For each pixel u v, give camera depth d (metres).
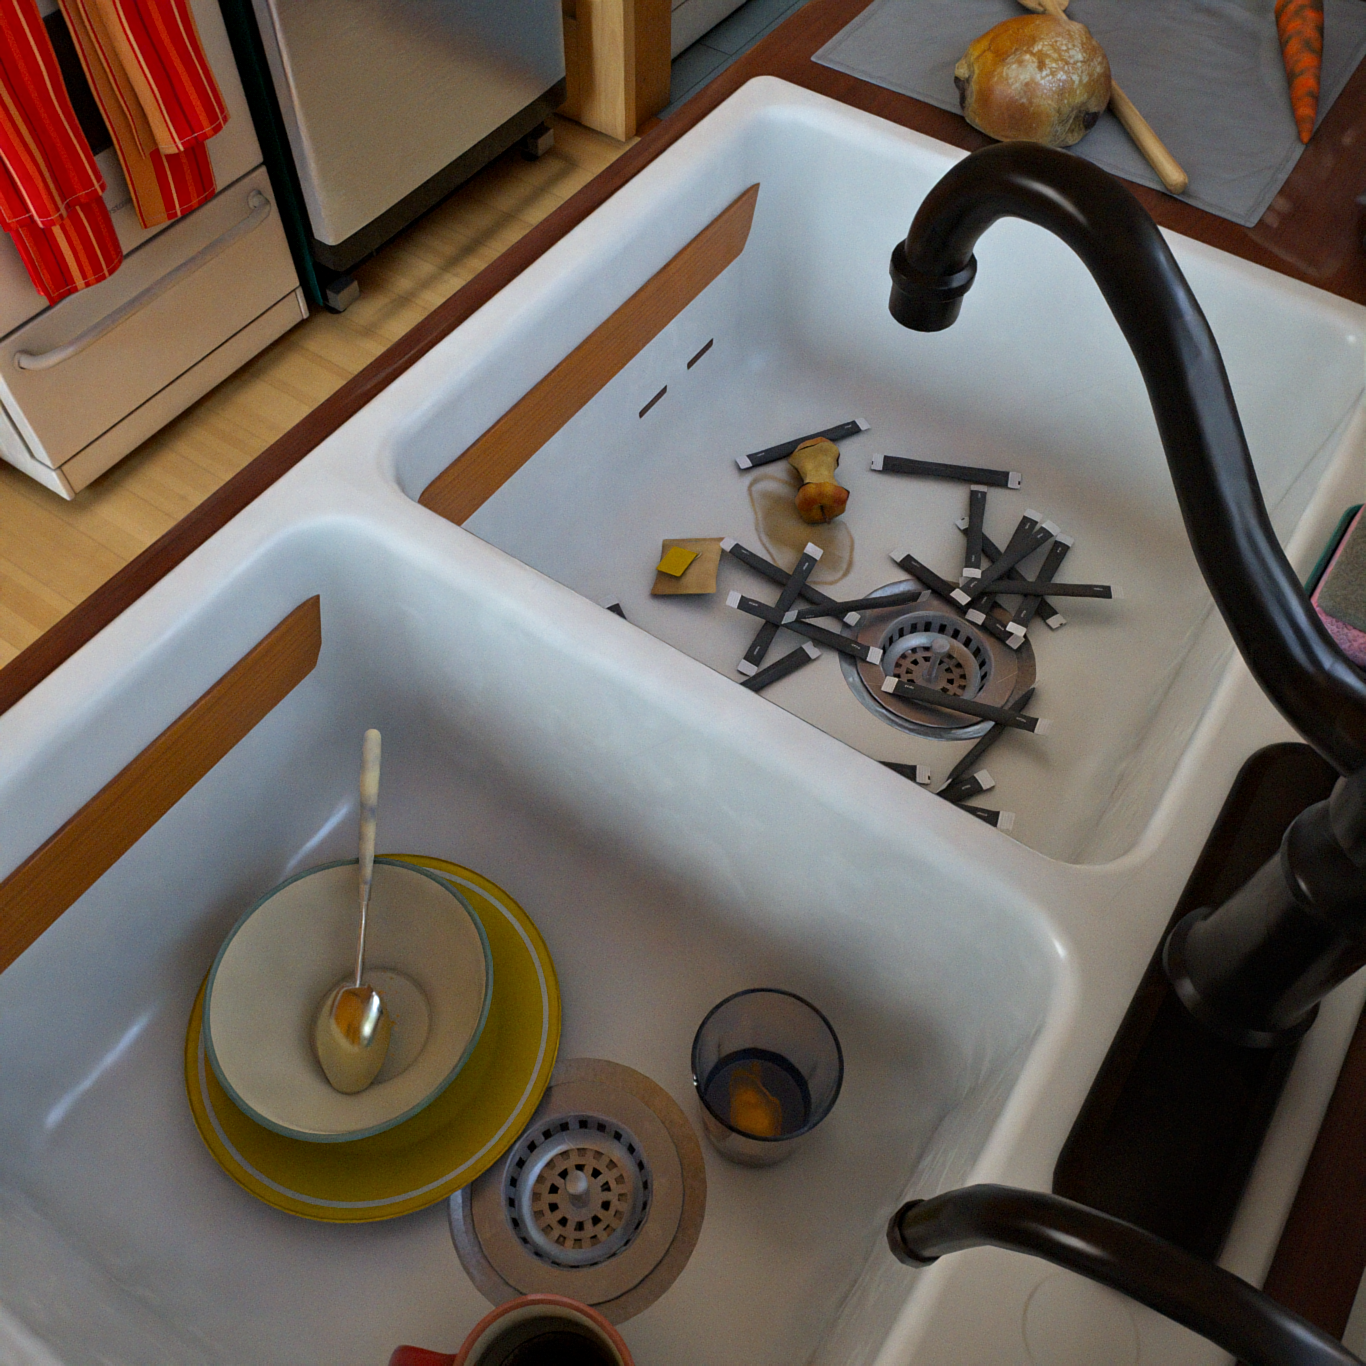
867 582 0.857
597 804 0.677
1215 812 0.536
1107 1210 0.434
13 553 1.767
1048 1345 0.418
